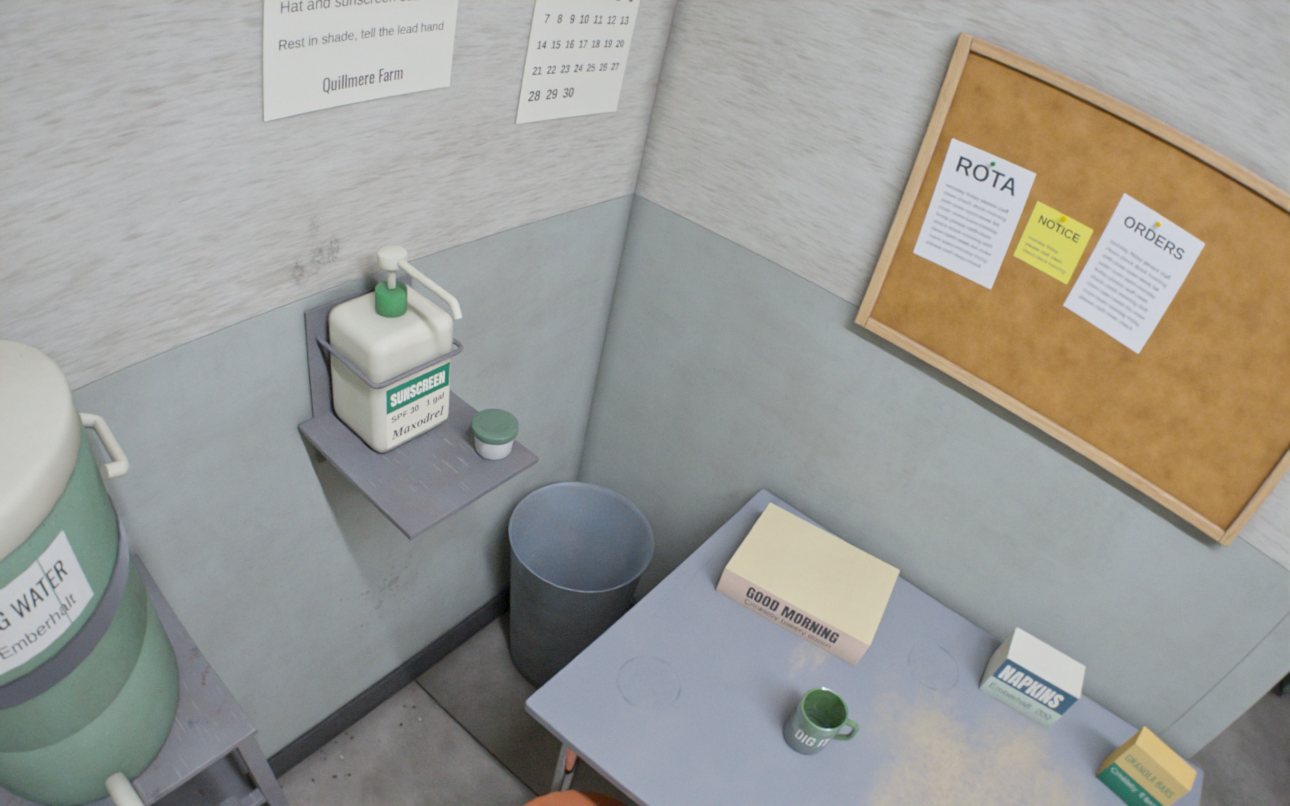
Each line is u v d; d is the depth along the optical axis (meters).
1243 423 0.941
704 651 1.253
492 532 1.805
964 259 1.156
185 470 0.951
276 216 0.886
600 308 1.680
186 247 0.794
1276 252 0.826
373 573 1.474
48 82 0.546
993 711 1.242
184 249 0.793
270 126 0.807
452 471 1.099
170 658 0.746
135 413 0.836
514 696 1.867
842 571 1.376
